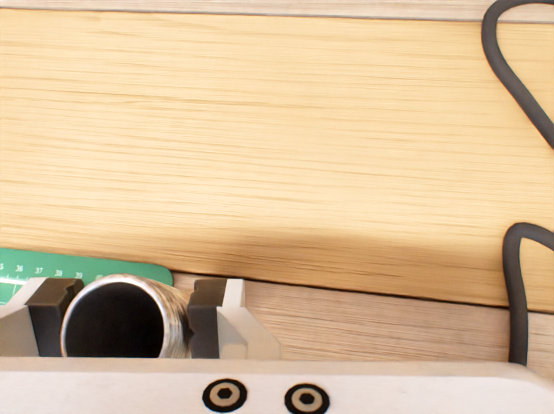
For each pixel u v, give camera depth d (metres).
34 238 0.238
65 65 0.263
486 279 0.208
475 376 0.095
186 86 0.250
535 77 0.229
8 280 0.232
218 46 0.254
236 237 0.226
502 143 0.223
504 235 0.212
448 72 0.235
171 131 0.245
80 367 0.098
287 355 0.210
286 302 0.216
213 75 0.250
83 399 0.090
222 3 0.261
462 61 0.235
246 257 0.223
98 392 0.092
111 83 0.256
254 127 0.240
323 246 0.220
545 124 0.216
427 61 0.238
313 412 0.087
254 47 0.251
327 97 0.239
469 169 0.221
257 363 0.100
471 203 0.217
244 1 0.260
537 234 0.204
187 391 0.092
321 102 0.239
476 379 0.094
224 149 0.238
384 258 0.215
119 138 0.247
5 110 0.260
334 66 0.243
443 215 0.217
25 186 0.246
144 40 0.261
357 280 0.214
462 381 0.094
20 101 0.260
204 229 0.229
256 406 0.088
